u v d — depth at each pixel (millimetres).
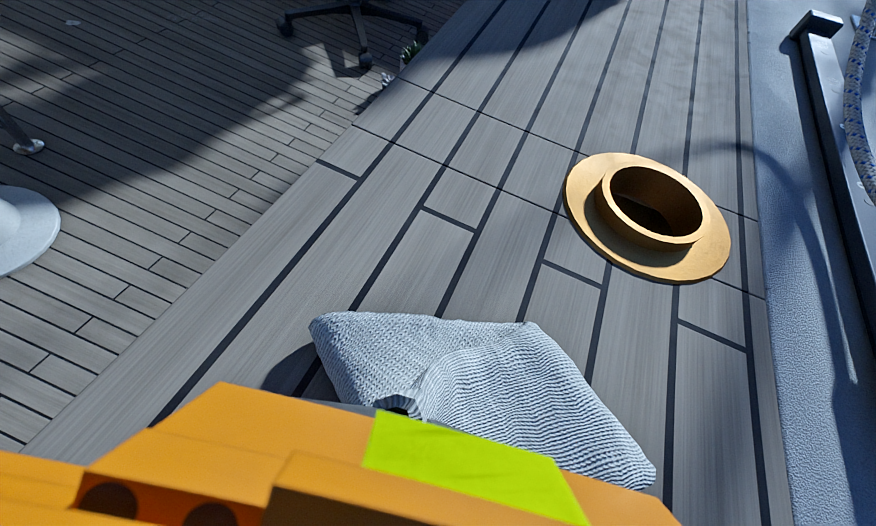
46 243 1134
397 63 1938
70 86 1484
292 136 1541
